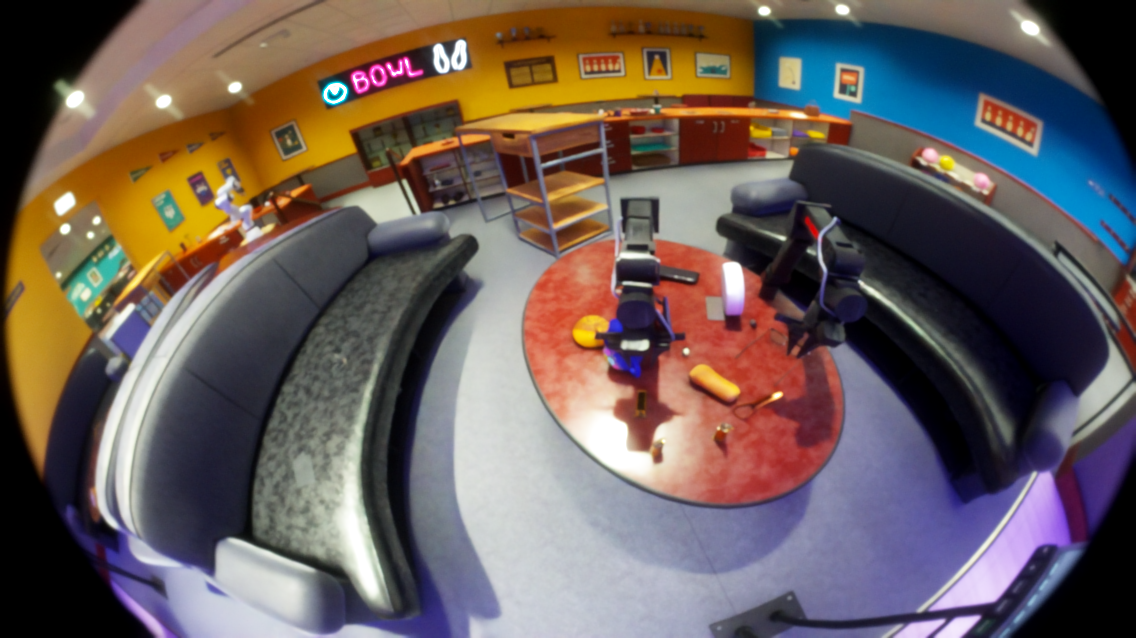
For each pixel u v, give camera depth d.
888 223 1.280
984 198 1.985
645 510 0.998
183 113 1.998
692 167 3.543
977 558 0.376
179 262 2.314
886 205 1.249
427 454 1.232
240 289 0.913
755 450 0.654
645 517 0.977
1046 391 0.469
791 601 0.611
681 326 0.976
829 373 0.775
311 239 1.307
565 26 4.536
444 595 0.755
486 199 3.296
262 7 0.865
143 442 0.342
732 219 1.658
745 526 0.889
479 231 2.714
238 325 0.879
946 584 0.373
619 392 0.825
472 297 2.018
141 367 0.540
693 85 6.022
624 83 5.759
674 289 1.108
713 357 0.875
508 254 2.362
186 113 2.089
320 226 1.362
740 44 5.263
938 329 0.902
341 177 5.619
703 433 0.709
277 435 0.846
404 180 5.750
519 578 0.824
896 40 2.314
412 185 2.693
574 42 4.852
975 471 0.620
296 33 1.870
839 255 0.494
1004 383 0.628
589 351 0.940
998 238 0.722
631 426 0.748
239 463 0.672
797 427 0.677
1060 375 0.411
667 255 1.267
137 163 1.539
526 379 1.506
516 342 1.691
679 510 0.981
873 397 1.173
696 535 0.897
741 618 0.606
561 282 1.198
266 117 3.963
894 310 1.039
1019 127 1.309
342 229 1.498
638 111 3.065
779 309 0.984
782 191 1.609
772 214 1.719
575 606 0.732
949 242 0.985
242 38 1.200
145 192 1.869
